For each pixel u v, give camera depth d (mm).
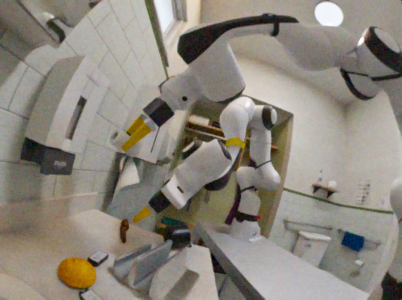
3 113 129
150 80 734
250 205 721
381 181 775
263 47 1323
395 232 436
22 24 61
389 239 474
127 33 391
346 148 1421
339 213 1316
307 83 1504
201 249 497
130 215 1030
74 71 202
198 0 832
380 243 566
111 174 651
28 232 204
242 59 1542
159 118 340
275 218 1381
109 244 346
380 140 830
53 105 197
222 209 2017
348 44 137
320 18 598
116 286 209
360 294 163
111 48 363
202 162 362
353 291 194
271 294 271
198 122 1806
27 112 189
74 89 219
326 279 315
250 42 1323
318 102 1480
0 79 94
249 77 1518
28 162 224
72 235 302
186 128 1798
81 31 223
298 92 1494
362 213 949
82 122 276
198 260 412
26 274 110
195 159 371
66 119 228
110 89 458
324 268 1180
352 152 1301
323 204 1370
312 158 1426
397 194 132
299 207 1380
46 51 167
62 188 359
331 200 1377
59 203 337
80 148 294
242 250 562
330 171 1406
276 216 1382
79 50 255
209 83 273
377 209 750
